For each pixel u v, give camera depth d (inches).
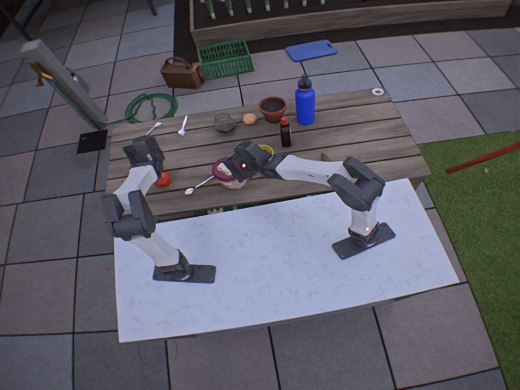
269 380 62.58
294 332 67.61
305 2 119.81
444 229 76.57
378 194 30.59
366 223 34.90
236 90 108.60
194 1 131.13
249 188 50.06
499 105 95.50
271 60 115.48
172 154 54.97
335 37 119.93
